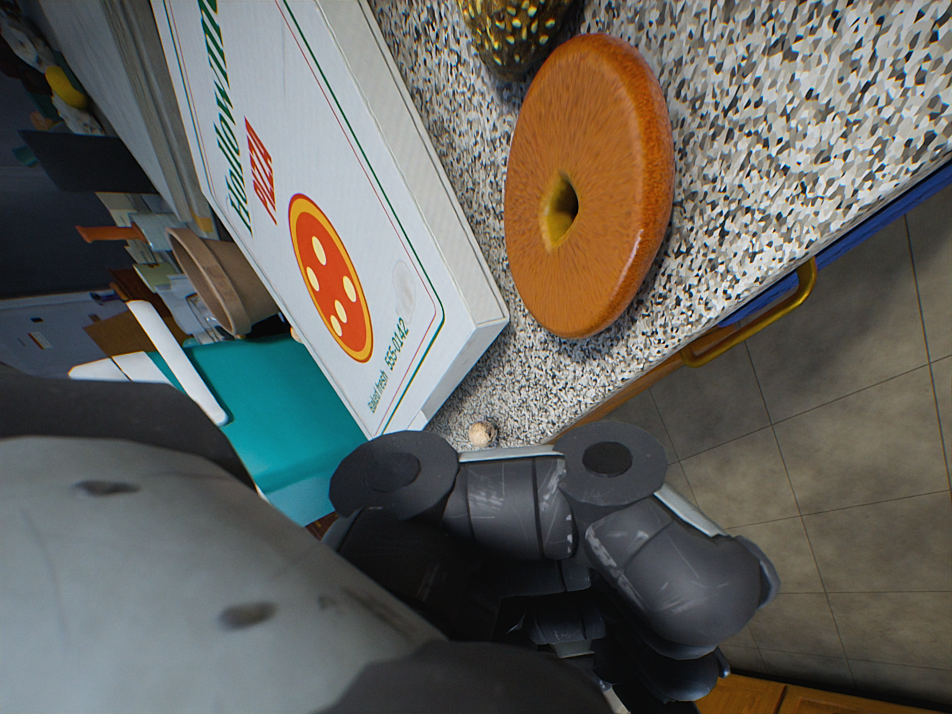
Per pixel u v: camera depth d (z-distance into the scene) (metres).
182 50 0.285
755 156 0.144
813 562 1.100
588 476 0.066
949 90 0.110
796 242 0.150
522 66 0.167
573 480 0.066
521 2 0.146
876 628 1.088
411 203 0.222
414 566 0.061
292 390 0.540
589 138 0.148
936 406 0.735
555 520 0.067
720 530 0.063
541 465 0.067
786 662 1.408
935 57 0.109
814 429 0.898
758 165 0.145
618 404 0.946
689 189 0.163
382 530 0.060
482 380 0.338
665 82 0.149
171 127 0.806
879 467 0.856
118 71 0.735
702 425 1.083
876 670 1.169
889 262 0.668
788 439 0.950
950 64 0.108
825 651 1.258
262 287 0.473
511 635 0.120
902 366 0.734
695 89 0.144
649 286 0.197
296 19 0.201
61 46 0.854
